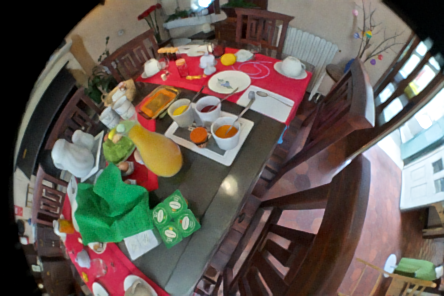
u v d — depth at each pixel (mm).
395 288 434
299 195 333
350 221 146
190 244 422
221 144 446
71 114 347
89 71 581
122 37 631
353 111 245
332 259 140
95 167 480
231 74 585
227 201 457
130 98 554
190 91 581
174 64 657
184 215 372
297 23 692
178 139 501
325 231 184
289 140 829
